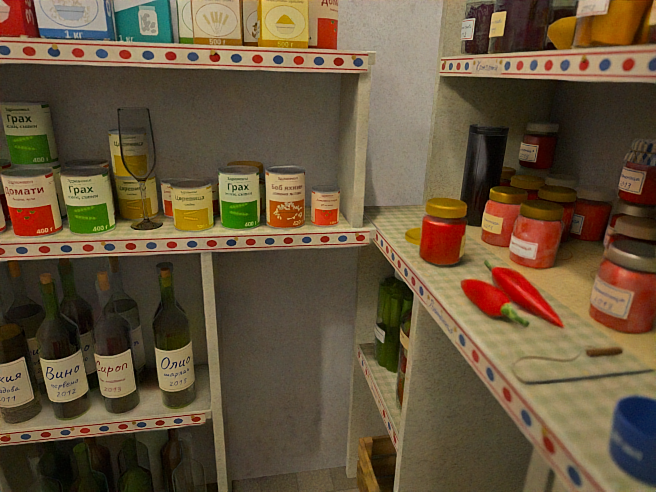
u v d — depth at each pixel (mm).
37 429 924
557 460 397
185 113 932
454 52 944
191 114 935
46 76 865
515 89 995
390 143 1033
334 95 973
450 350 770
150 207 916
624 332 557
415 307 736
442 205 711
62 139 908
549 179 932
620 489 343
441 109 981
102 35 718
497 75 735
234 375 1175
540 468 429
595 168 936
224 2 737
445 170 1033
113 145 859
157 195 980
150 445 1204
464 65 841
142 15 792
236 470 1287
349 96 874
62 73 868
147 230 855
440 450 849
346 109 903
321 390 1242
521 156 1008
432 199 738
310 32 836
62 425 933
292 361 1192
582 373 477
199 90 922
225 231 862
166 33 810
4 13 681
